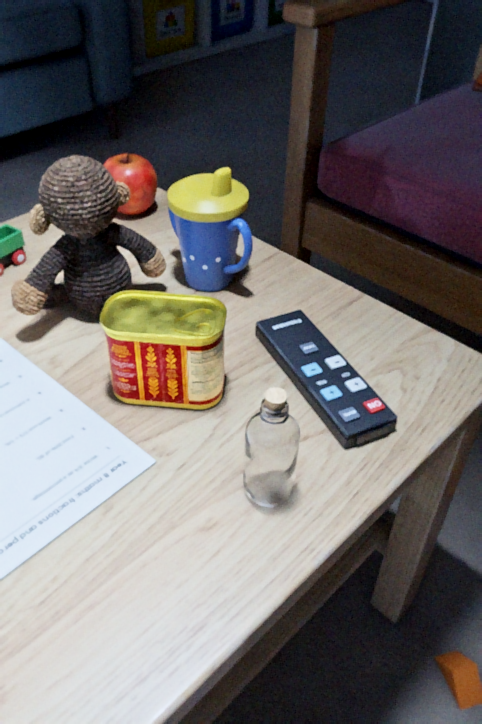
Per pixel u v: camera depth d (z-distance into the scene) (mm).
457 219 907
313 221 1109
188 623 423
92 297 631
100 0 1756
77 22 1734
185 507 491
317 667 838
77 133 2114
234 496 499
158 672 399
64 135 2099
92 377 597
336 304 691
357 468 523
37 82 1757
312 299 696
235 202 634
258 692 813
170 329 524
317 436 548
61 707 382
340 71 2646
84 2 1751
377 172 970
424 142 1025
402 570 812
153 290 702
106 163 788
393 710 801
